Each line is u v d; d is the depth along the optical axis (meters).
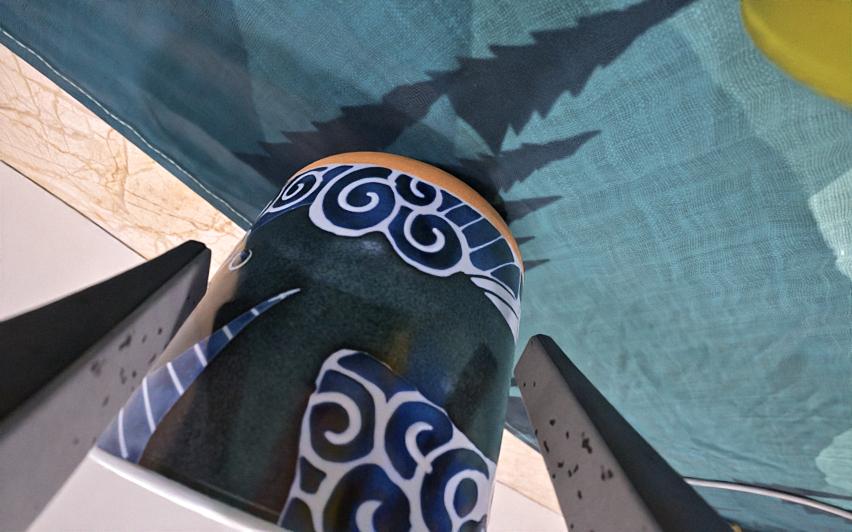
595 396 0.066
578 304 0.139
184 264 0.063
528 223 0.117
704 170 0.087
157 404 0.062
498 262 0.093
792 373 0.133
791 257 0.097
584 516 0.053
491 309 0.087
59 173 0.177
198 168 0.142
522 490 0.404
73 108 0.137
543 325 0.155
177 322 0.062
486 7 0.075
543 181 0.103
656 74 0.075
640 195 0.097
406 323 0.072
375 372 0.066
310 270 0.075
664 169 0.090
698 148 0.083
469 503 0.068
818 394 0.138
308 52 0.094
